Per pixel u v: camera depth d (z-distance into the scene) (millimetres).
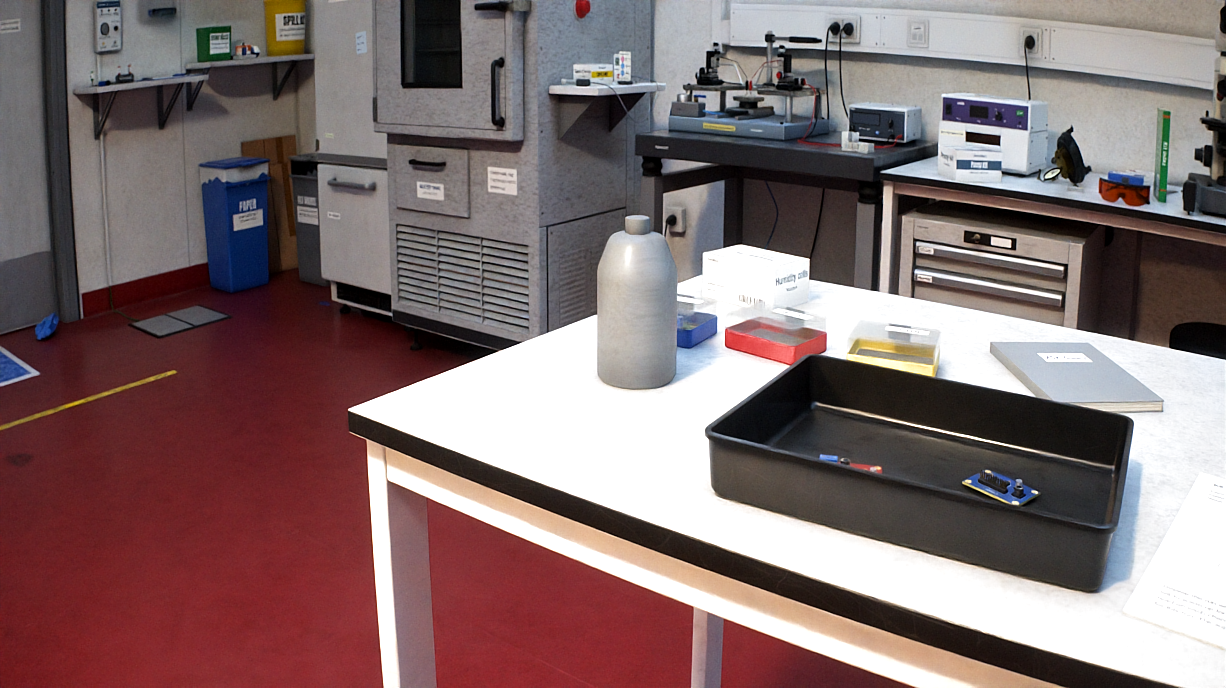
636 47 3948
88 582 2285
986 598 646
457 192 3777
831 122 3663
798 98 3731
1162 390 1036
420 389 1048
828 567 696
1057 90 3110
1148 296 2946
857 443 904
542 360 1144
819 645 714
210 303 4917
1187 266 2846
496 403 1011
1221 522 717
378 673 2035
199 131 5134
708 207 4056
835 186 3593
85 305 4656
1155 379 1074
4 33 4159
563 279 3724
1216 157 2487
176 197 5062
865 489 725
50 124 4396
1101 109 3022
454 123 3650
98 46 4495
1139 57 2846
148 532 2565
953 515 688
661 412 989
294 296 5045
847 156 2878
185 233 5138
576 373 1101
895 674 678
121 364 3955
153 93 4856
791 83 3334
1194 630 576
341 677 2013
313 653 2089
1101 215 2454
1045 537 649
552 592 2372
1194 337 2390
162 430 3273
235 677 1981
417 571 1053
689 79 4017
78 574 2316
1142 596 624
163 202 4996
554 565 2496
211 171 5039
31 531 2507
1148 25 2871
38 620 2093
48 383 3702
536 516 874
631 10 3891
